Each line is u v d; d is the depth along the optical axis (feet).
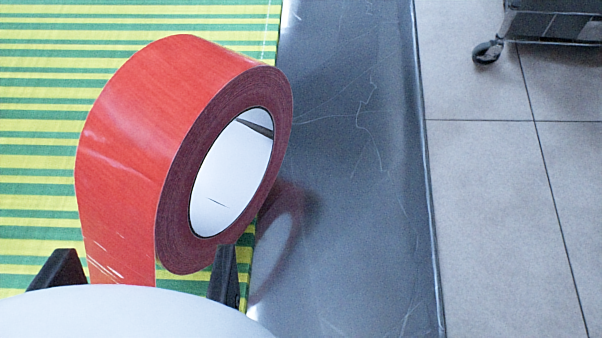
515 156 3.958
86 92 0.759
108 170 0.406
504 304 3.334
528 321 3.266
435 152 4.025
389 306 0.566
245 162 0.594
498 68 4.472
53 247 0.619
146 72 0.416
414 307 0.564
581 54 4.498
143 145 0.392
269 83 0.488
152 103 0.400
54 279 0.324
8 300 0.250
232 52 0.467
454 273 3.469
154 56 0.429
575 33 4.023
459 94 4.338
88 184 0.422
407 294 0.572
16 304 0.242
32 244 0.623
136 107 0.401
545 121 4.134
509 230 3.619
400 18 0.824
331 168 0.672
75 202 0.653
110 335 0.218
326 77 0.763
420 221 0.621
